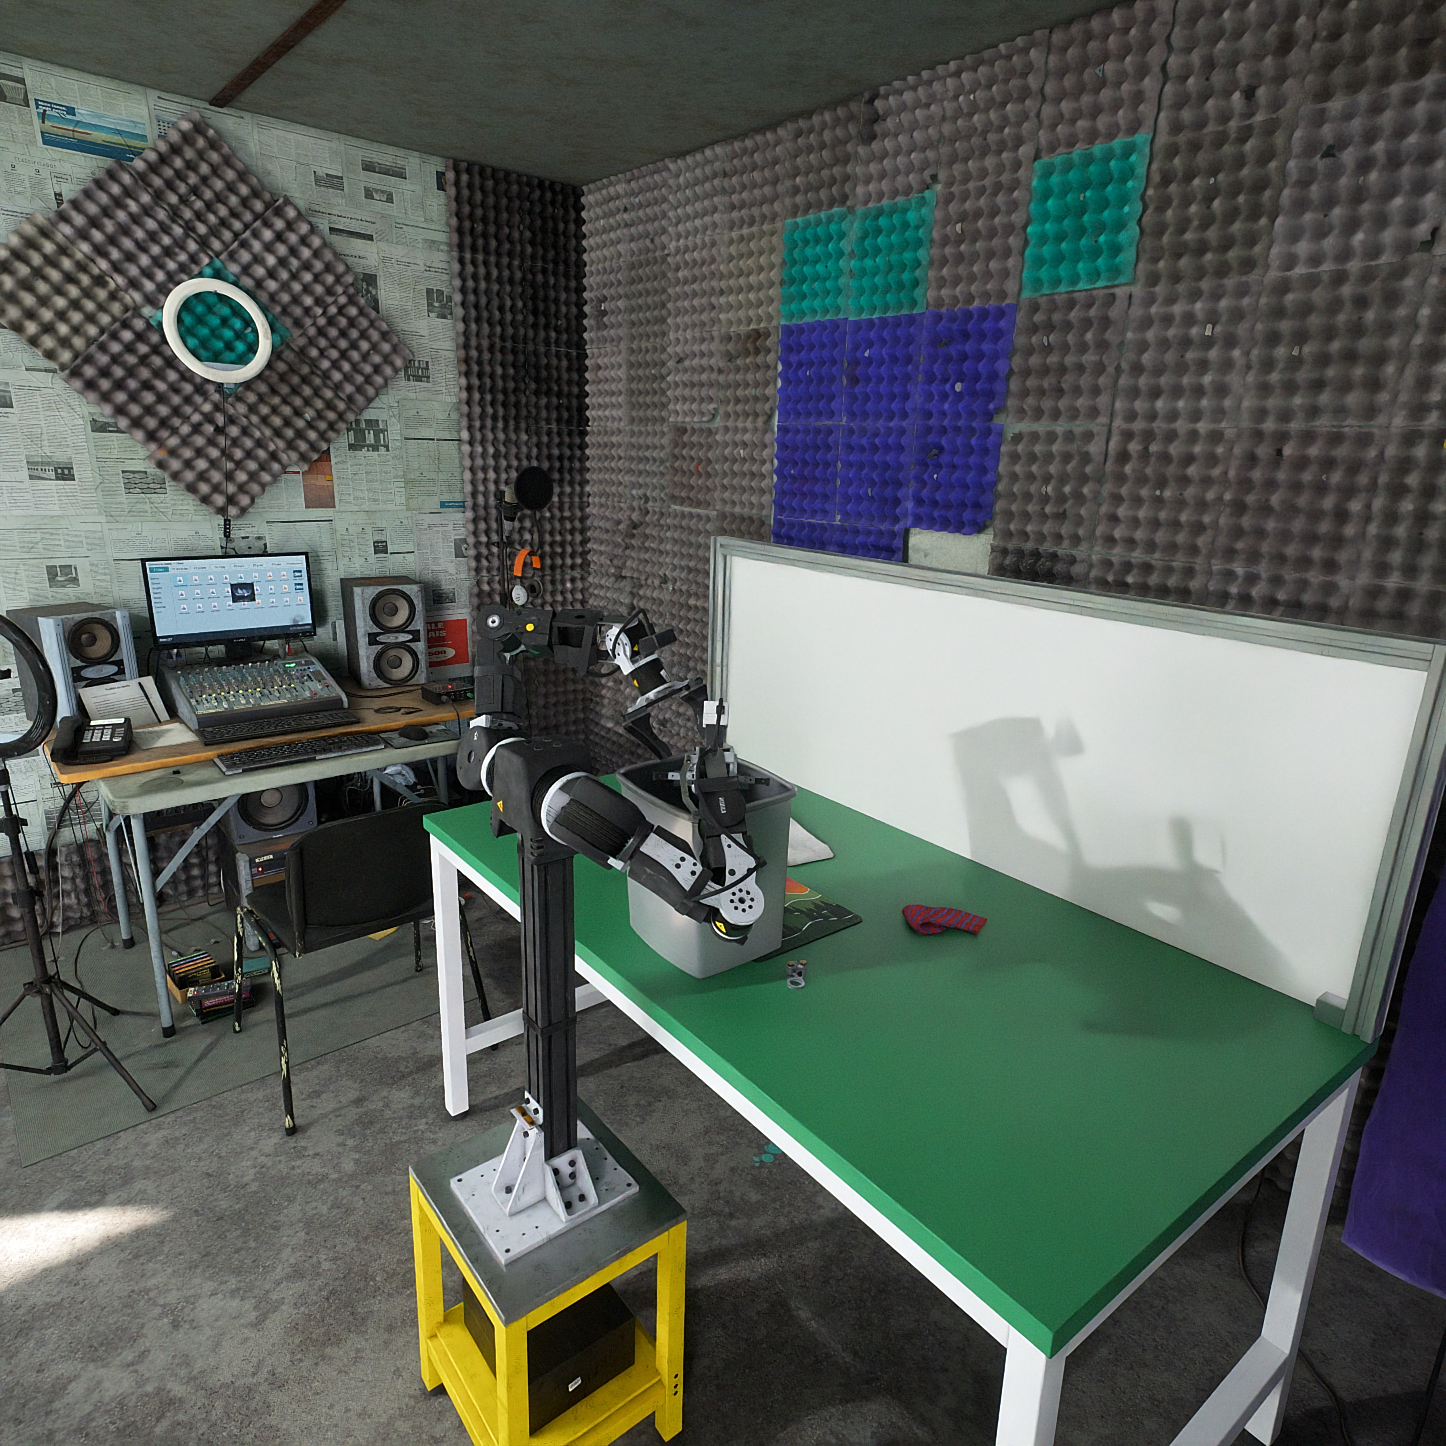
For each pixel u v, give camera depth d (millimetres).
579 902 1817
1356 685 1438
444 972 2288
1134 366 2252
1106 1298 1038
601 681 4268
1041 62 2312
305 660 3375
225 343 3168
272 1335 1853
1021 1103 1302
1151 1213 1127
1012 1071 1367
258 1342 1840
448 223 3525
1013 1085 1337
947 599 2000
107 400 3013
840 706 2301
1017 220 2400
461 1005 2339
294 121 3158
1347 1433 1747
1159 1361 1856
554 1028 1477
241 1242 2056
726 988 1547
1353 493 1972
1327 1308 1989
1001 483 2547
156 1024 2773
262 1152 2304
